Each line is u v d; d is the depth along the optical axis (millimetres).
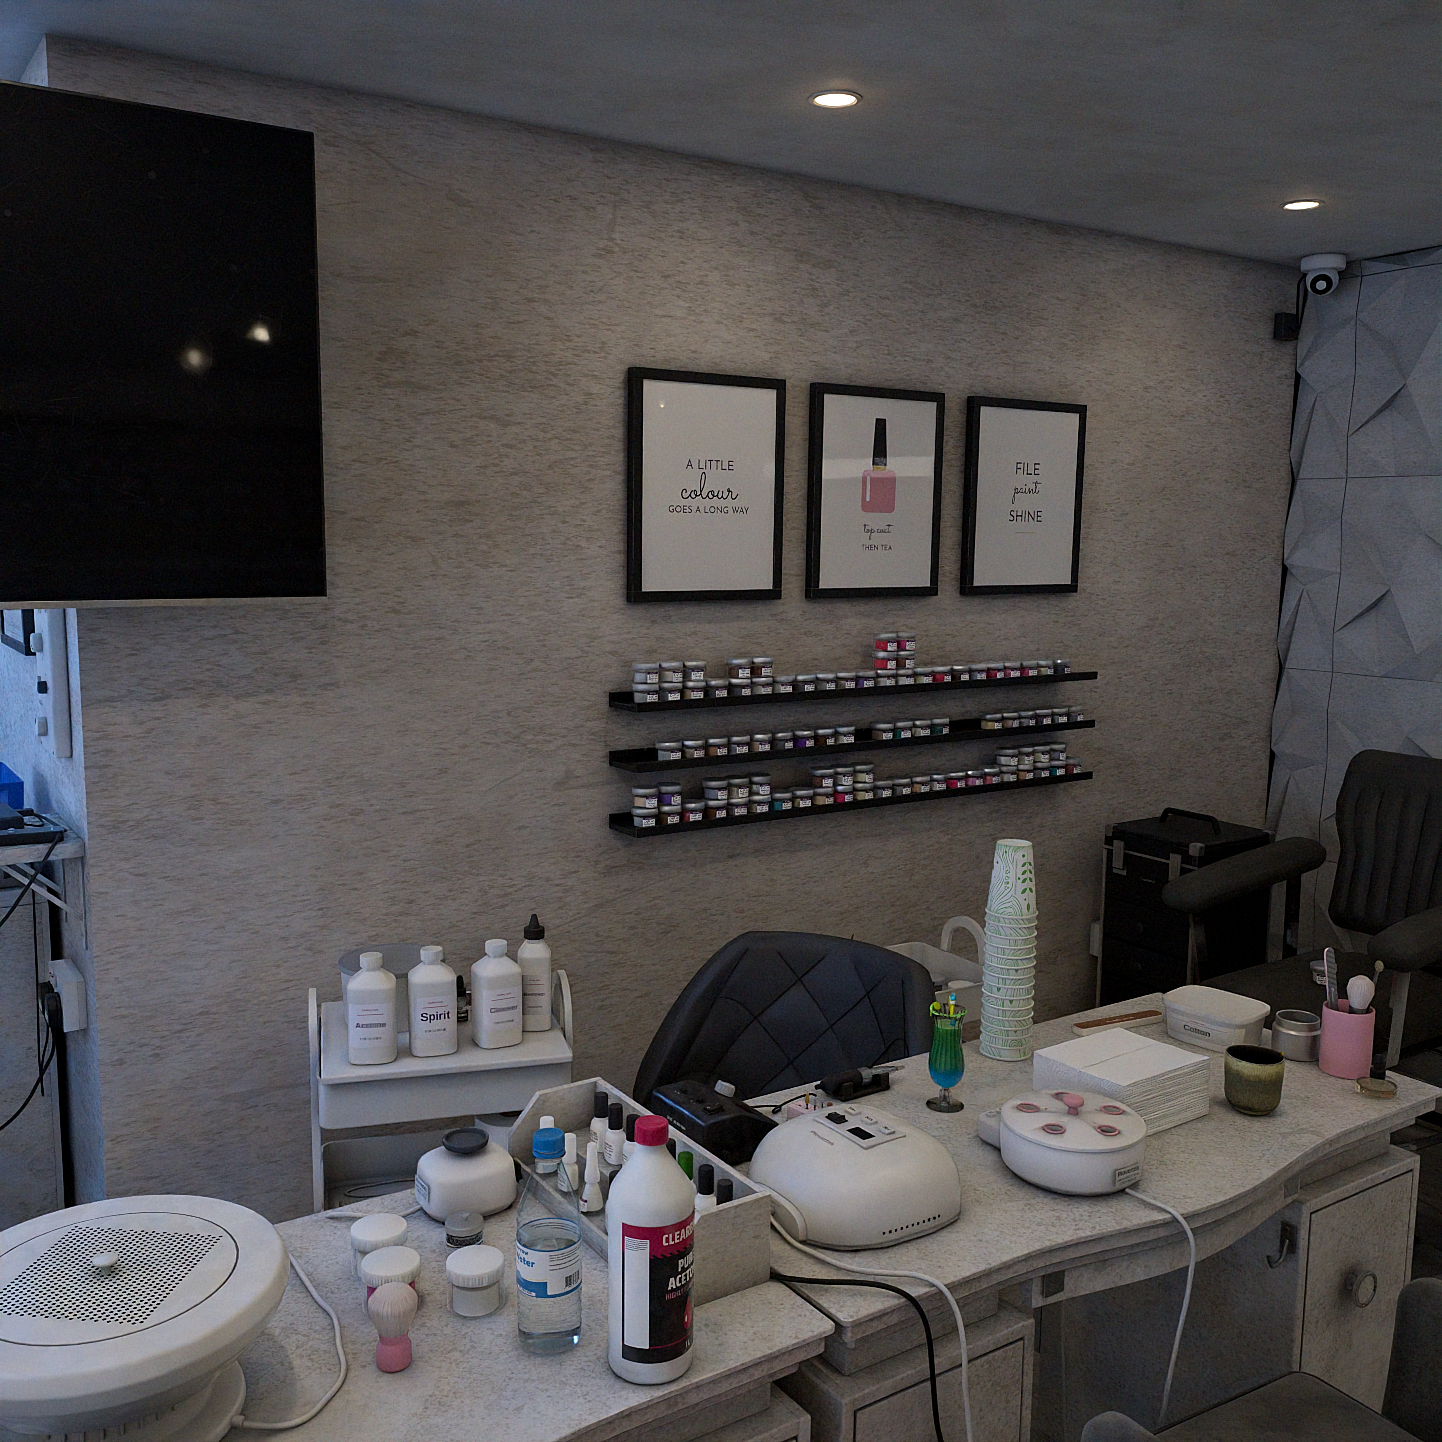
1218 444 3750
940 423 3161
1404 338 3654
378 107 2406
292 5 1990
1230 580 3848
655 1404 1312
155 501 2051
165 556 2068
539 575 2681
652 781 2880
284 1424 1245
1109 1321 2217
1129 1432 1450
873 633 3085
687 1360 1334
